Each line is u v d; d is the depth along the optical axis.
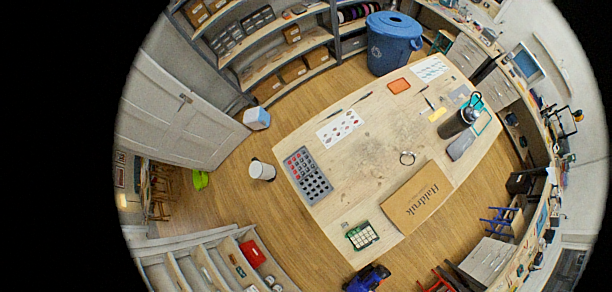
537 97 0.932
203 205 1.322
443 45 1.609
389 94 0.703
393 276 1.295
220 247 0.835
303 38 1.232
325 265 1.302
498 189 1.498
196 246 0.508
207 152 1.136
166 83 0.284
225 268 0.768
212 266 0.511
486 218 1.425
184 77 0.582
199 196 1.339
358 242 0.556
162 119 0.402
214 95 1.092
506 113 1.556
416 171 0.637
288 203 1.409
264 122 1.421
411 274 1.300
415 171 0.637
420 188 0.579
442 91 0.724
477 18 1.026
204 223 1.272
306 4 0.818
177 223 1.179
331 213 0.595
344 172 0.627
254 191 1.412
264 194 1.413
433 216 1.427
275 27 0.776
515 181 1.329
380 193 0.616
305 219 1.387
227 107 1.386
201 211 1.301
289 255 1.303
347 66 1.732
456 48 1.338
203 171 1.327
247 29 0.703
